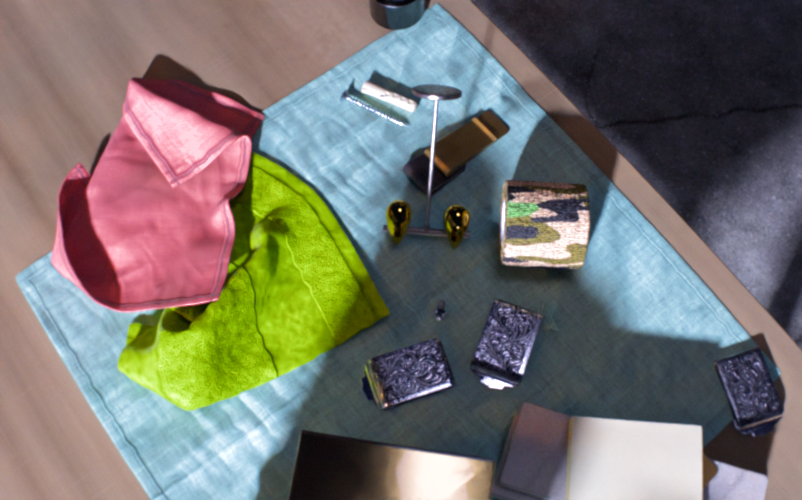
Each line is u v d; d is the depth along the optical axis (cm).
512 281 60.4
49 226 61.6
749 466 55.9
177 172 62.5
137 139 63.4
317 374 57.8
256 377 57.0
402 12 65.9
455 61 66.9
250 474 55.3
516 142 64.4
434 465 45.7
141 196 61.7
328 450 45.9
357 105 65.4
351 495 45.0
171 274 58.2
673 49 161.7
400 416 56.9
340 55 67.1
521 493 53.1
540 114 65.3
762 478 52.5
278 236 59.9
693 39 162.7
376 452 45.9
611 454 51.7
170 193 62.0
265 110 65.1
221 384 55.7
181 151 63.0
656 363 58.4
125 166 62.2
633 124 155.5
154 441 56.0
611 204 62.7
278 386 57.5
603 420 52.6
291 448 56.0
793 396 57.7
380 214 62.1
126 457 55.5
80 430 56.2
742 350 58.7
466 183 63.1
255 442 56.1
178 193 62.0
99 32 67.9
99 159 63.6
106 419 56.4
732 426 56.9
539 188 57.6
